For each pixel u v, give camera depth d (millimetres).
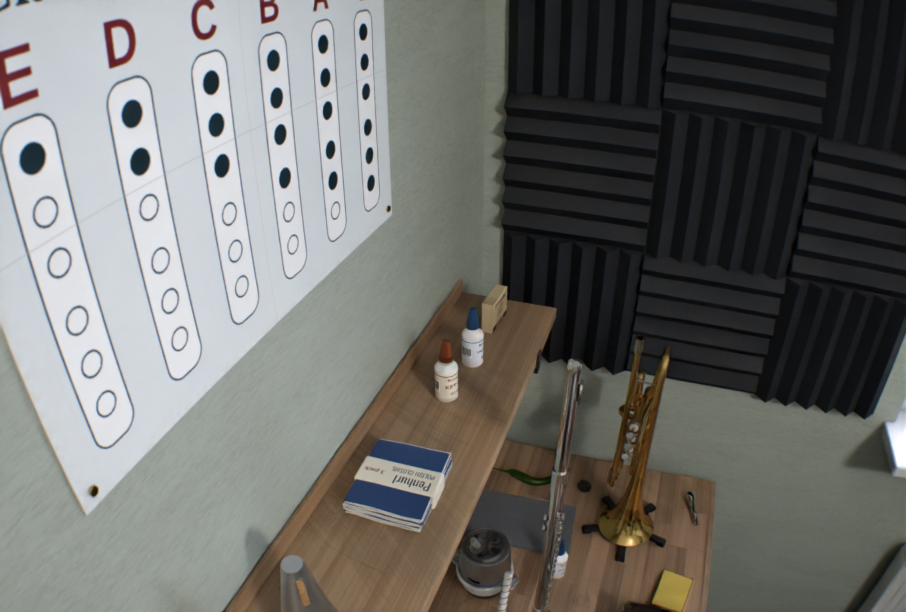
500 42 1194
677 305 1322
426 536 792
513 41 1160
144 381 496
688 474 1551
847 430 1332
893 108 959
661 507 1400
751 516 1549
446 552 770
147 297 486
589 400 1541
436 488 828
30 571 391
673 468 1557
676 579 1212
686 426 1483
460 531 801
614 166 1209
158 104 455
